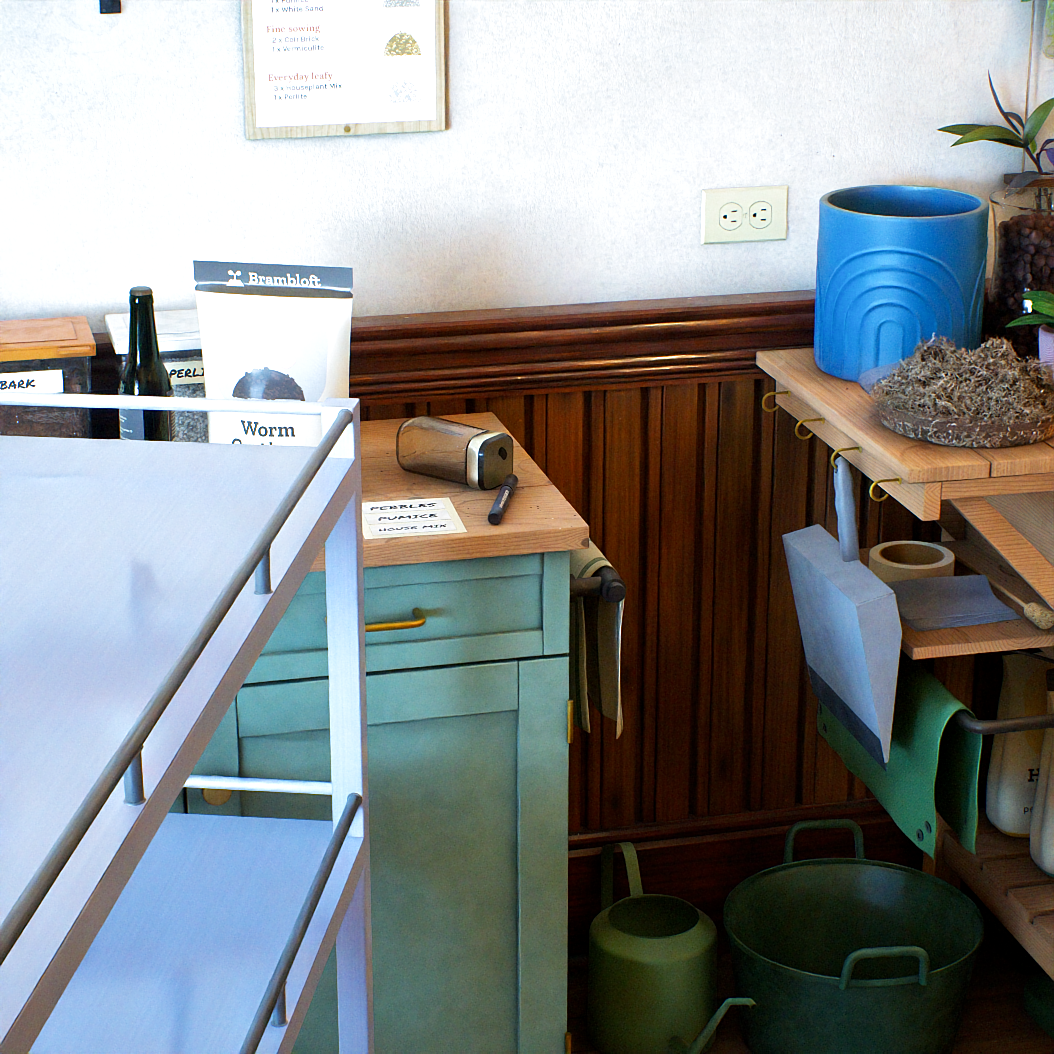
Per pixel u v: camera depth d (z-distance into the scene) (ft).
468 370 10.188
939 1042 10.301
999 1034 10.670
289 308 8.941
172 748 5.778
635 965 10.287
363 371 10.088
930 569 10.001
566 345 10.261
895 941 10.978
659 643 10.835
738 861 11.252
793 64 10.190
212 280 9.016
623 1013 10.380
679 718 10.973
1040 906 10.363
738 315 10.377
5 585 6.792
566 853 9.353
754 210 10.331
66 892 5.104
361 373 10.099
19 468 7.771
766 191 10.320
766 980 10.201
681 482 10.612
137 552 7.043
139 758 5.468
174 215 9.764
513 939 9.446
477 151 9.981
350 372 10.076
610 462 10.502
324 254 9.961
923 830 9.668
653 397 10.462
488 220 10.083
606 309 10.238
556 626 9.044
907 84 10.340
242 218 9.834
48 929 4.955
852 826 10.977
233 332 8.988
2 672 6.210
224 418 9.079
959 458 8.966
